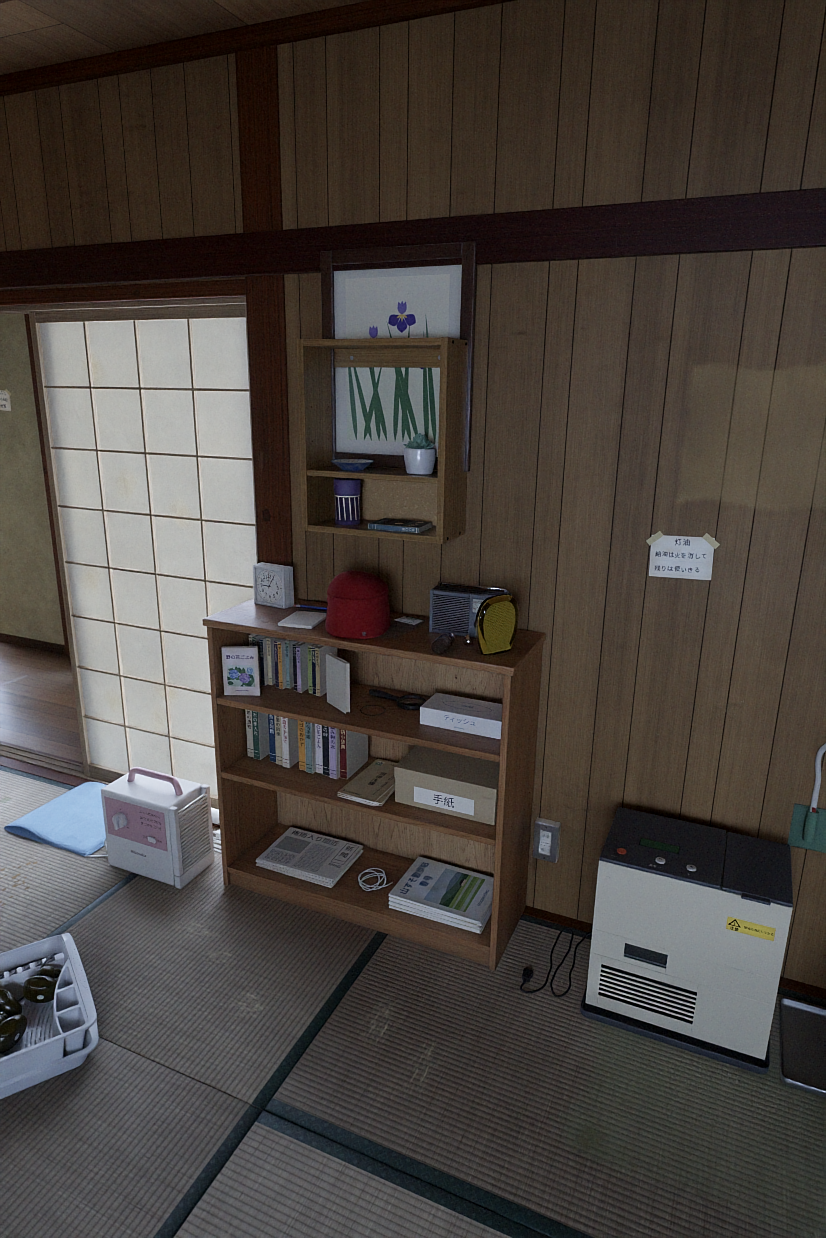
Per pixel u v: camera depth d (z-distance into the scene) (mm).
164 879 2427
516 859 2158
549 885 2315
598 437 1922
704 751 2019
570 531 2012
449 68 1842
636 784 2119
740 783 2002
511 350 1954
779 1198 1516
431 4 1795
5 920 2267
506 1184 1535
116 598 2798
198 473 2490
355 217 2028
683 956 1821
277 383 2241
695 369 1795
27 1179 1530
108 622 2829
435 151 1904
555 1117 1678
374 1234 1440
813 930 2024
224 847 2396
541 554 2060
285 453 2290
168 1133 1629
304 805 2599
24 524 4357
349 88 1949
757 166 1646
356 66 1928
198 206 2206
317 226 2077
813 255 1646
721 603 1906
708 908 1764
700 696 1986
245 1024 1910
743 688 1937
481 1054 1834
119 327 2484
